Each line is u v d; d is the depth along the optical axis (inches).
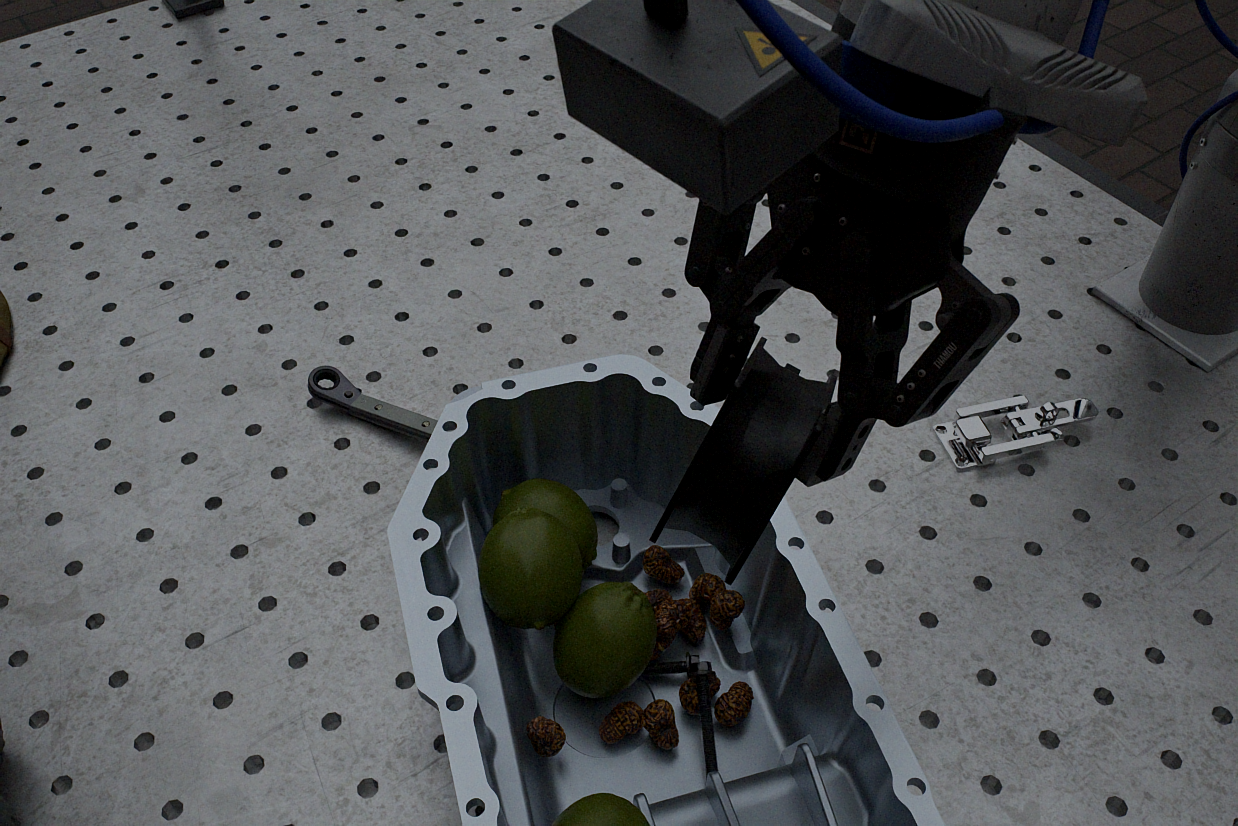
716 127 10.52
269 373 34.58
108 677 27.26
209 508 31.34
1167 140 101.98
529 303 36.77
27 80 46.96
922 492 31.18
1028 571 29.31
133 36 49.48
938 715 26.47
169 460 32.13
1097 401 33.57
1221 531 30.16
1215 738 25.96
